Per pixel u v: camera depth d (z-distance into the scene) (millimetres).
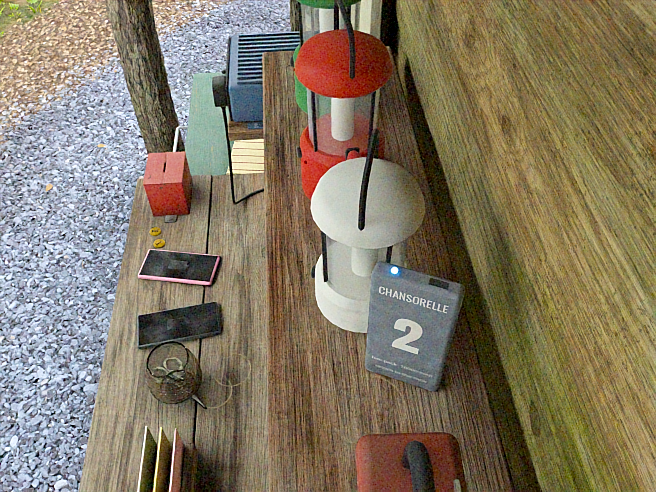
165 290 1183
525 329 475
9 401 1926
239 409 1016
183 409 1016
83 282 2241
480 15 563
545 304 441
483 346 609
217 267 1220
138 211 1327
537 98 449
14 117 2909
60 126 2863
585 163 358
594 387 377
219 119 1872
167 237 1275
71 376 1983
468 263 650
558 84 389
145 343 1091
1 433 1857
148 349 1094
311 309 588
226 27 3460
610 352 359
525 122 470
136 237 1276
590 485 383
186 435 986
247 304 1159
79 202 2531
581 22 359
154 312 1137
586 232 384
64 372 1991
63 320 2157
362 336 567
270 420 513
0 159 2713
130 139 2801
